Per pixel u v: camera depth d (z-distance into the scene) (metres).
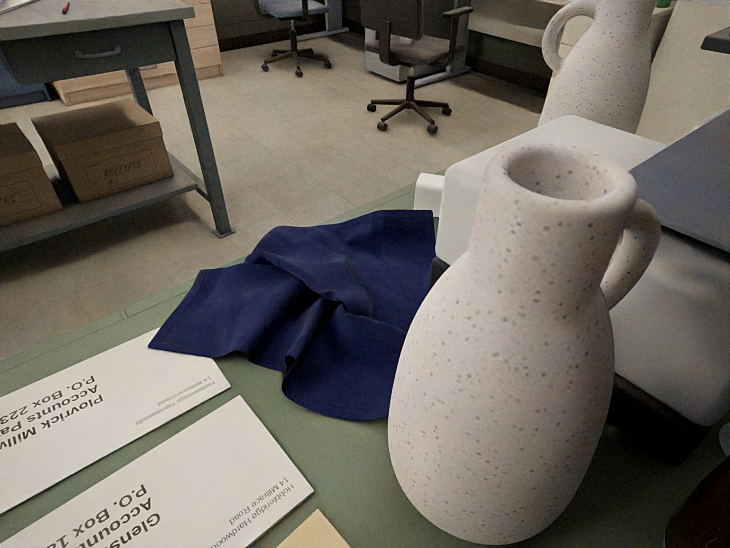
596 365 0.221
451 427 0.240
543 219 0.180
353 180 2.504
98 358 0.421
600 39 0.589
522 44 3.525
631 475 0.347
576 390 0.219
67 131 1.837
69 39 1.403
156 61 1.576
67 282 1.851
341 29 4.783
